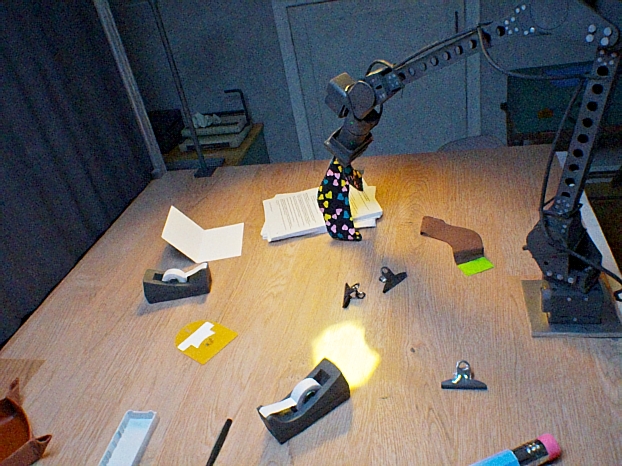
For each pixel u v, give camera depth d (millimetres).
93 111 1586
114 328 1206
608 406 835
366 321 1089
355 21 2631
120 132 1695
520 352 955
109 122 1647
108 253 1490
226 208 1594
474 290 1112
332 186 1306
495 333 1003
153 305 1254
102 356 1134
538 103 2257
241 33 2757
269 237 1395
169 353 1107
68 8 1481
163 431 941
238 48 2805
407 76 993
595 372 892
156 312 1230
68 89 1474
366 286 1182
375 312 1106
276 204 1517
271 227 1417
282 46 2740
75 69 1514
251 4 2666
